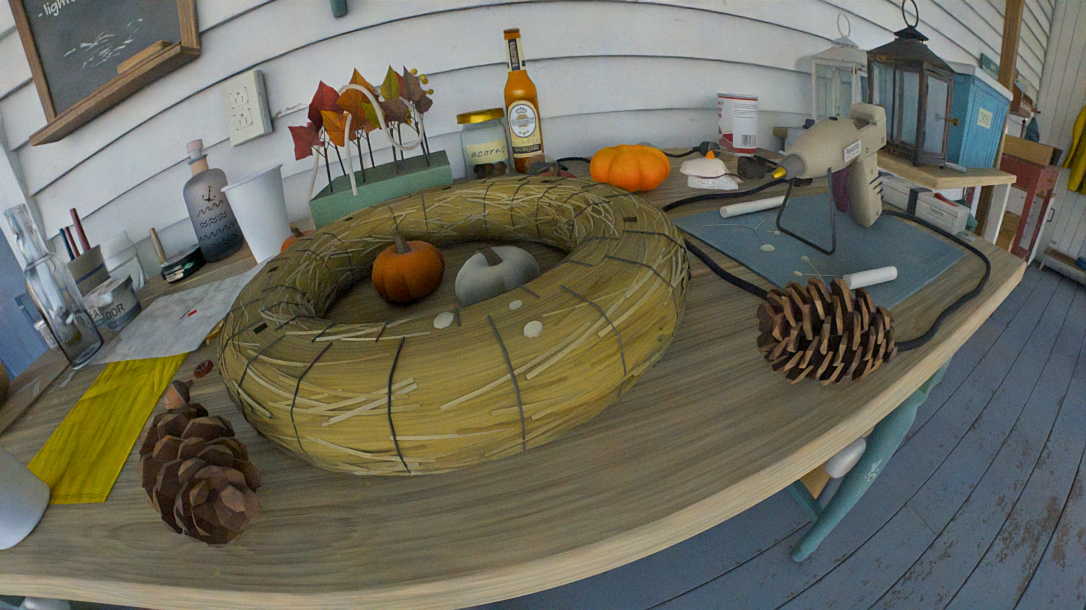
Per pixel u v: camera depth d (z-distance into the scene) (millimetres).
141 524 110
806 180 446
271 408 132
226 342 165
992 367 910
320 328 165
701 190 448
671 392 179
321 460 136
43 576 65
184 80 412
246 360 148
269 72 479
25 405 181
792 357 157
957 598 393
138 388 210
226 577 99
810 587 590
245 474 121
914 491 679
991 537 455
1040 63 1014
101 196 422
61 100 290
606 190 294
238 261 452
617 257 189
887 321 143
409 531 129
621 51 620
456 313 161
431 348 143
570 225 279
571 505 136
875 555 587
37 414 175
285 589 101
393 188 440
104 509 110
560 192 302
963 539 497
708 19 626
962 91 418
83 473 126
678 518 125
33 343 529
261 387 137
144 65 318
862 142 248
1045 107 1122
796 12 638
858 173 277
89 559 83
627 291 165
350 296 303
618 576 733
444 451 133
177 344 263
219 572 101
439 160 491
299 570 110
